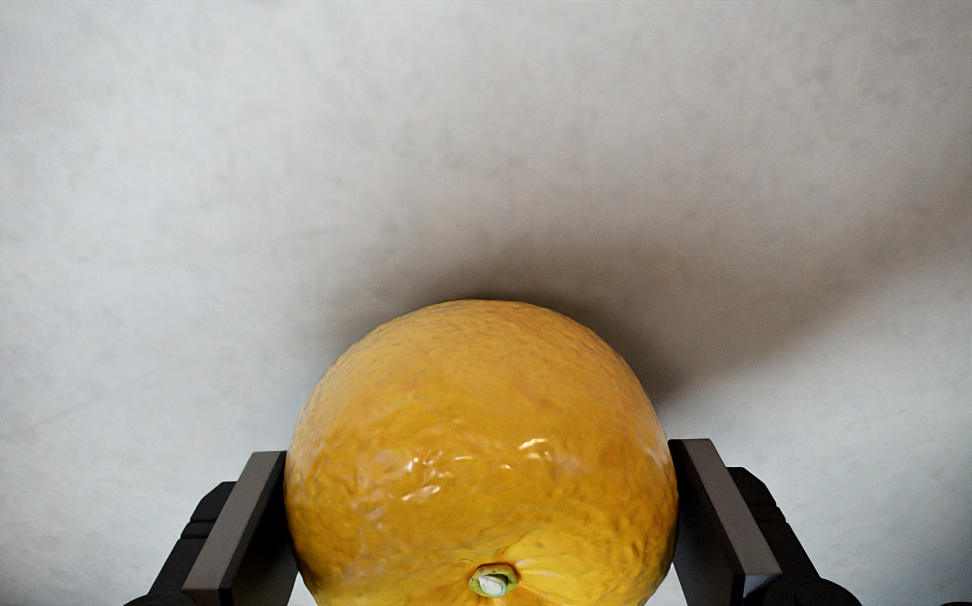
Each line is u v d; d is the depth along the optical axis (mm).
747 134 125
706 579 112
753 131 124
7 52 109
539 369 107
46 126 116
